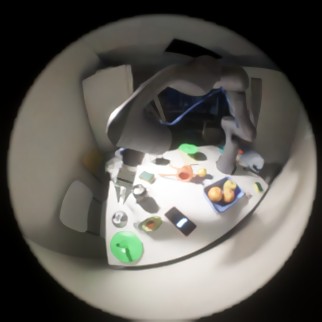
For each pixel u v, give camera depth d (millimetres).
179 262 216
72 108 439
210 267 86
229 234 282
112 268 178
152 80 115
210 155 732
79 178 605
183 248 247
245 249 69
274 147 471
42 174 185
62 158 400
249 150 751
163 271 150
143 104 139
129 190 314
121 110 131
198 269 101
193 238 275
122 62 936
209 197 388
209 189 442
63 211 269
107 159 1212
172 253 235
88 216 573
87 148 808
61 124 346
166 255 229
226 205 362
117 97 737
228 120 382
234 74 97
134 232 307
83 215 418
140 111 144
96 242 493
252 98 524
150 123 172
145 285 66
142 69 1617
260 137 667
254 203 320
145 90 121
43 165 199
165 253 236
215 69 104
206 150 803
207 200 387
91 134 906
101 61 565
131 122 140
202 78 124
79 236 343
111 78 544
